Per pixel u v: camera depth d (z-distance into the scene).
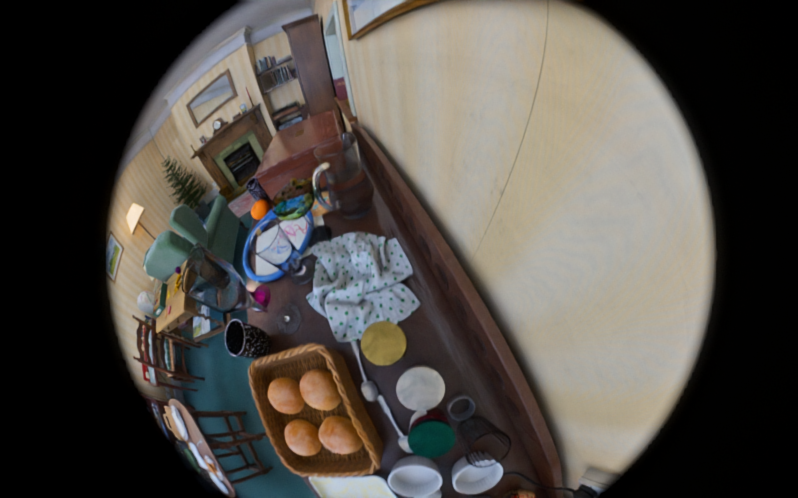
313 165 0.449
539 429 0.141
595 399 0.089
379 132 0.505
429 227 0.316
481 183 0.200
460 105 0.161
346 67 0.502
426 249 0.348
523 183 0.141
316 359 0.292
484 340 0.241
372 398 0.260
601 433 0.058
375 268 0.346
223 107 1.143
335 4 0.190
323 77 0.958
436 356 0.301
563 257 0.127
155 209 0.841
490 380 0.270
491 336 0.223
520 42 0.056
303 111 2.007
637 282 0.058
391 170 0.403
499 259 0.226
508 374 0.196
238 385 0.876
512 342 0.255
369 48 0.256
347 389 0.238
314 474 0.127
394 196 0.426
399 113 0.313
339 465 0.166
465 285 0.262
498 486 0.131
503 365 0.204
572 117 0.067
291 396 0.221
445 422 0.184
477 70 0.110
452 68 0.133
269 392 0.212
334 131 0.440
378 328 0.249
